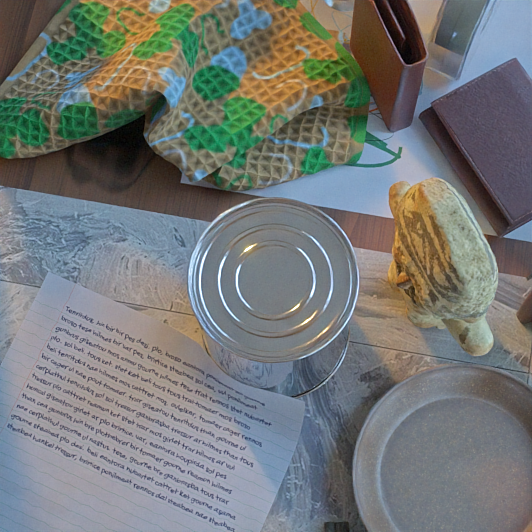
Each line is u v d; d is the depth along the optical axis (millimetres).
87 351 801
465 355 802
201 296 693
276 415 776
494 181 817
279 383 742
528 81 840
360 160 845
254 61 842
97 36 870
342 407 791
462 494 770
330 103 841
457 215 663
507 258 824
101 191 838
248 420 785
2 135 824
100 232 826
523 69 843
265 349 684
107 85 801
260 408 778
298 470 778
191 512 769
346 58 850
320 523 768
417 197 674
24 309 810
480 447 779
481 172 819
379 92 832
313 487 775
